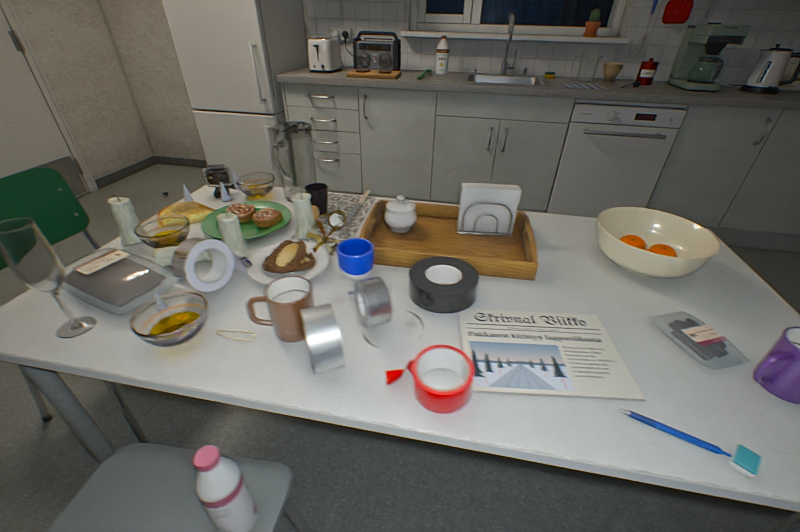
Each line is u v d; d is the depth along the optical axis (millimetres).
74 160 2834
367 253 794
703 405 580
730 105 1986
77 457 1227
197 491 581
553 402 579
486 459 1250
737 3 2210
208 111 2501
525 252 925
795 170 2130
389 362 639
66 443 1266
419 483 1181
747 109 2015
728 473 493
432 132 2390
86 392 1435
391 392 588
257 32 2168
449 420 550
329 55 2418
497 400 580
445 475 1204
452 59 2644
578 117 2171
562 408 571
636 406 576
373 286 671
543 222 1093
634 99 2052
